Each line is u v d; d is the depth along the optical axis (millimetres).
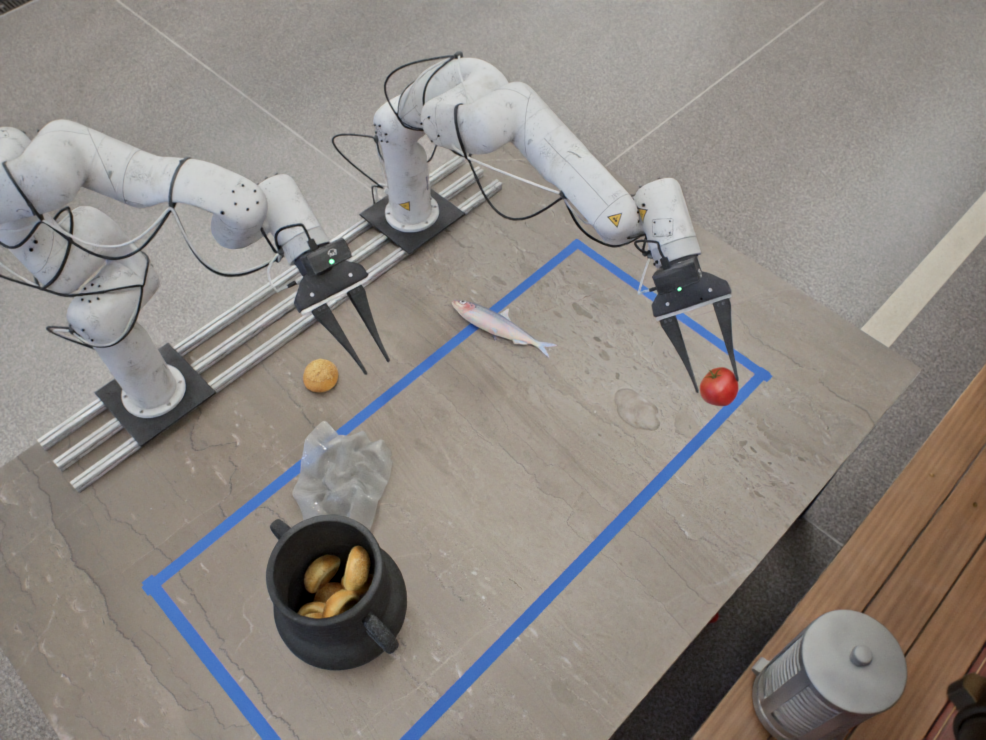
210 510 1539
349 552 1453
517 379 1700
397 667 1379
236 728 1325
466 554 1489
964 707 633
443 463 1592
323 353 1738
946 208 2979
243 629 1414
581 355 1733
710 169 3093
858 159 3124
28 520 1528
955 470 1818
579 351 1738
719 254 1889
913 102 3313
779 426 1635
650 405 1663
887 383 1691
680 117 3260
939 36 3565
